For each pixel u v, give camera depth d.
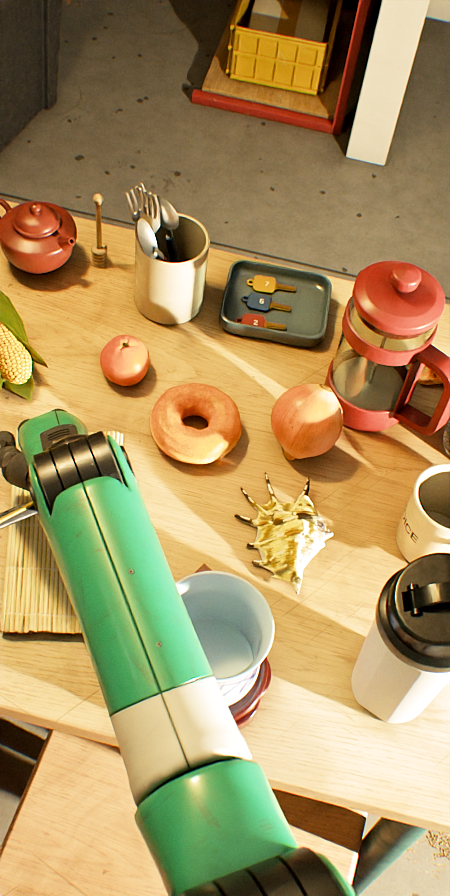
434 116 2.695
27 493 1.091
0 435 1.028
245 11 2.704
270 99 2.620
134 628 0.678
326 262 2.361
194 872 0.575
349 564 1.083
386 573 1.080
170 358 1.219
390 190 2.517
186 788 0.605
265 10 2.713
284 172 2.523
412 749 0.976
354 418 1.161
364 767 0.963
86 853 1.174
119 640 0.677
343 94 2.514
